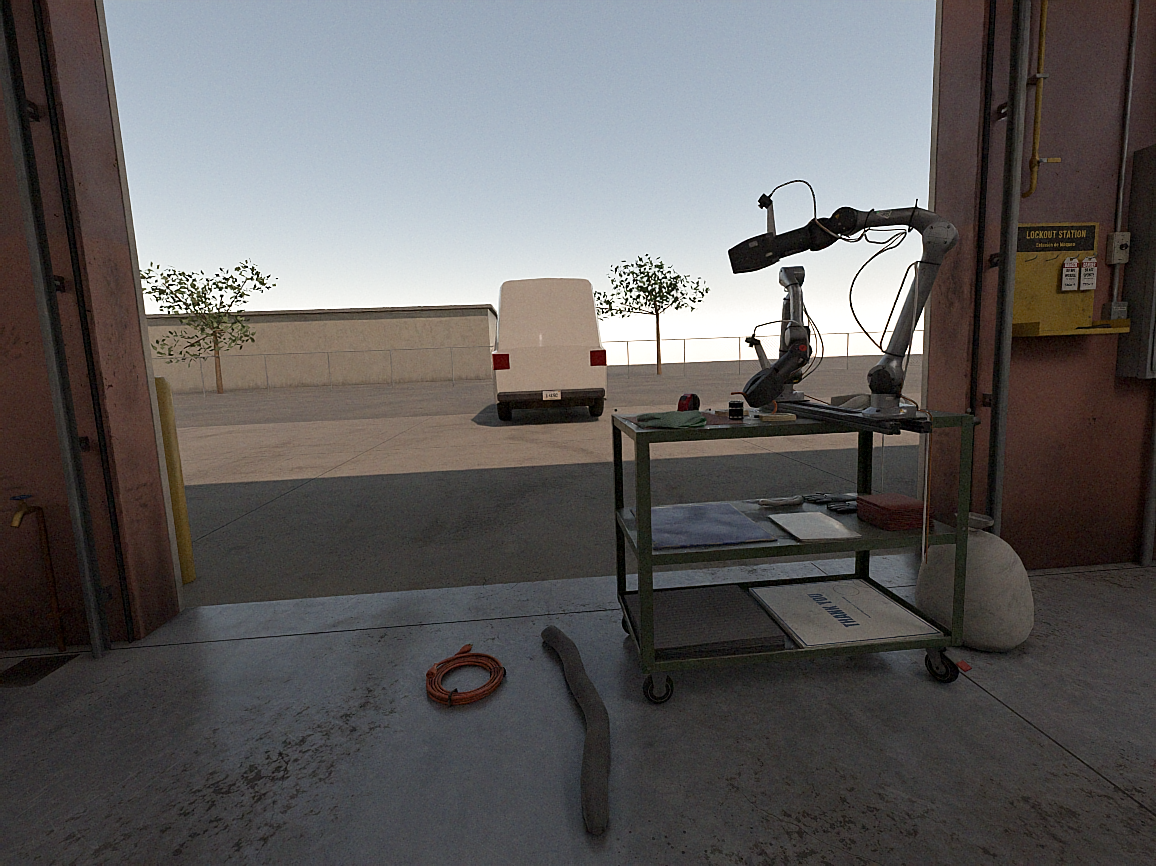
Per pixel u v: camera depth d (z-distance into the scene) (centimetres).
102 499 206.4
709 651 164.3
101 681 185.8
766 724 151.2
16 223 192.6
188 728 159.2
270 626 221.2
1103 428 241.7
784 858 111.0
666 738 147.2
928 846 112.4
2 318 195.8
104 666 195.4
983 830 115.6
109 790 136.5
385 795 131.4
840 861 109.9
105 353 203.4
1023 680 166.4
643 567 152.2
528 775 136.0
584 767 130.9
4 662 200.9
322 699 170.7
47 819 128.2
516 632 208.3
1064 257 229.7
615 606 226.9
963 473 157.8
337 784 135.5
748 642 164.9
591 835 118.1
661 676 159.7
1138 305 228.5
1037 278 229.7
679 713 157.3
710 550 154.0
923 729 146.8
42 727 162.3
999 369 225.3
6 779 141.6
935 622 174.9
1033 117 221.9
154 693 177.5
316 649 201.5
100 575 209.6
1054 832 114.5
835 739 144.4
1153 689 159.8
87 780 140.2
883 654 183.5
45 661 200.1
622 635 202.9
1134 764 131.9
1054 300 231.6
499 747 146.3
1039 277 229.7
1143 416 242.8
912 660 179.4
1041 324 232.4
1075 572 242.4
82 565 196.3
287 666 190.6
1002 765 133.2
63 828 125.4
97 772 142.9
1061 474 242.5
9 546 205.3
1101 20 219.7
